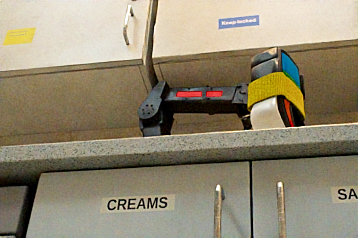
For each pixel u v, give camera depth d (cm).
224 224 82.4
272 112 93.6
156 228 84.0
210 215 83.7
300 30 146.1
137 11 162.0
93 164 92.1
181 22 156.0
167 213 85.2
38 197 91.2
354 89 154.4
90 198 89.3
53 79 158.3
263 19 150.9
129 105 165.0
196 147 87.9
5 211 91.0
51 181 92.6
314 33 144.6
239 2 156.5
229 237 81.1
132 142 90.7
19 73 157.6
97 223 86.4
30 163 92.9
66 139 174.7
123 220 85.9
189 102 145.6
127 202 87.6
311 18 148.0
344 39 141.6
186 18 156.6
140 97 162.0
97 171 92.1
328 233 78.7
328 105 160.0
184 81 155.9
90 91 161.3
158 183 88.6
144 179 89.5
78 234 85.8
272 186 84.7
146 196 87.6
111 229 85.3
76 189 90.8
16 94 164.2
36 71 156.5
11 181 97.4
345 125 85.3
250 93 99.7
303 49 144.6
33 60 157.7
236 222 82.3
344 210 80.3
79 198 89.6
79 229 86.3
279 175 85.6
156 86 150.2
